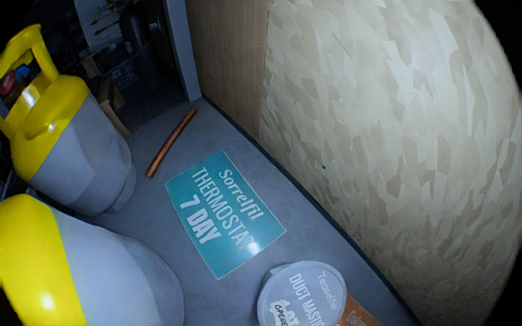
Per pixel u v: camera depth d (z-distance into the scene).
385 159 0.163
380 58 0.100
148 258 0.168
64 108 0.100
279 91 0.259
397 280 0.214
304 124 0.261
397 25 0.060
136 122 0.682
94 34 0.370
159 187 0.342
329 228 0.309
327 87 0.181
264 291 0.151
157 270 0.164
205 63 0.404
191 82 0.449
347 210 0.283
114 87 0.612
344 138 0.207
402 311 0.172
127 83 0.905
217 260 0.235
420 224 0.140
